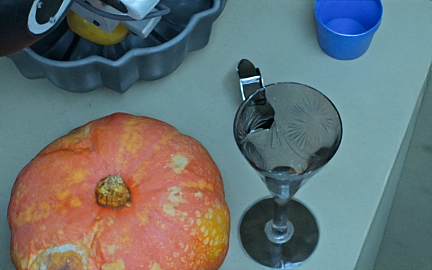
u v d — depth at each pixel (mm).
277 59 1019
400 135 976
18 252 843
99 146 858
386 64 1015
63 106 996
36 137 979
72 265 819
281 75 1010
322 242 924
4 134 981
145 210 833
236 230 930
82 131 880
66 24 1024
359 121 984
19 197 858
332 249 920
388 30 1034
